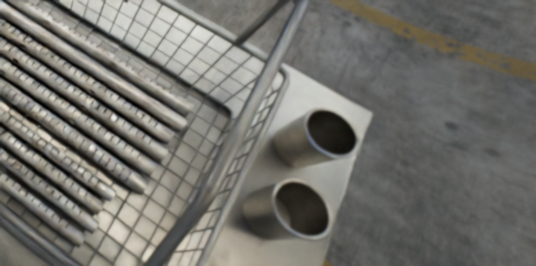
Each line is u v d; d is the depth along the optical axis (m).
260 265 0.522
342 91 1.662
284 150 0.572
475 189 1.529
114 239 0.514
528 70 1.753
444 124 1.628
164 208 0.536
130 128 0.577
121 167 0.538
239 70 0.645
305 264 0.527
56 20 0.633
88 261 0.510
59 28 0.628
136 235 0.527
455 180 1.536
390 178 1.518
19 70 0.594
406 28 1.819
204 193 0.258
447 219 1.475
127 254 0.517
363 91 1.668
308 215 0.514
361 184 1.499
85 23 0.665
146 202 0.540
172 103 0.587
